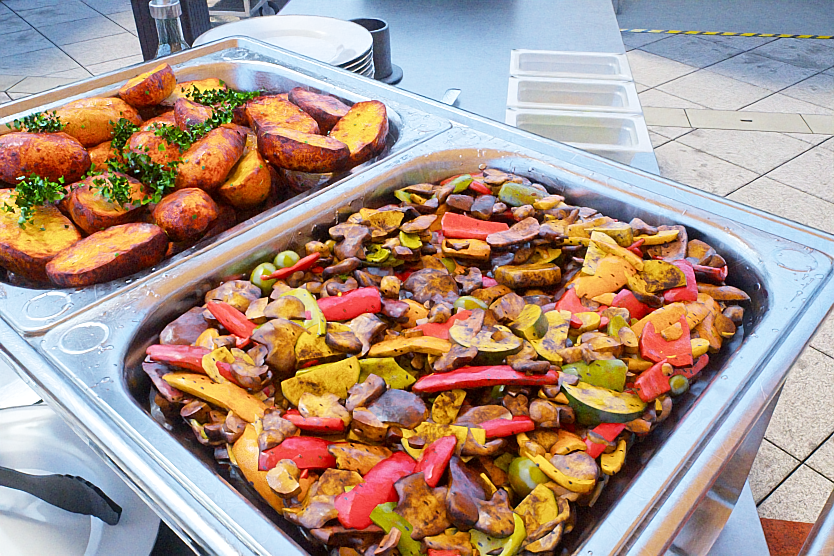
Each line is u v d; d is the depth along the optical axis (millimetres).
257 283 403
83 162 490
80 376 330
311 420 313
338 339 358
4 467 516
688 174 2810
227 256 410
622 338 356
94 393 321
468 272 442
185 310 396
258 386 328
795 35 4109
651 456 297
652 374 340
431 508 282
